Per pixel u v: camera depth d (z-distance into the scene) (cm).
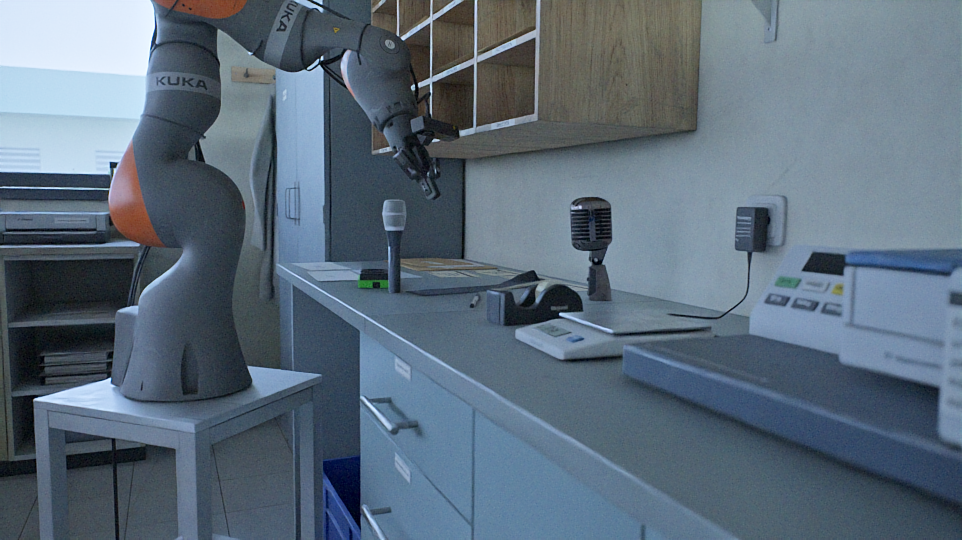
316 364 213.4
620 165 155.2
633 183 151.1
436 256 233.8
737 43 122.6
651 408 65.4
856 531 41.2
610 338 85.5
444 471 89.4
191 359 134.4
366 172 222.0
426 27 171.0
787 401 55.1
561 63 120.1
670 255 140.6
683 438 57.1
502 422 68.2
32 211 297.1
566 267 177.5
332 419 216.9
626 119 126.2
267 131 341.1
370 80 143.3
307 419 152.4
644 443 55.8
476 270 193.6
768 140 116.9
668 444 55.7
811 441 53.1
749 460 52.4
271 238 347.9
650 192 145.8
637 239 150.3
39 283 317.3
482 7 141.3
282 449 308.5
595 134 142.9
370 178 222.7
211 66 138.7
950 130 89.8
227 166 346.4
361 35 139.8
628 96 125.9
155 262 337.8
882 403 53.3
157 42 139.6
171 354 133.0
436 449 91.9
